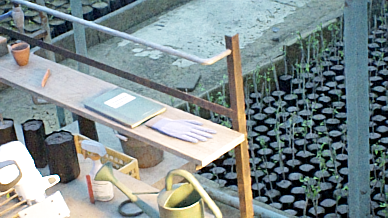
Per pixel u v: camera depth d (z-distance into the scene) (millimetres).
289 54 6210
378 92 5865
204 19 6880
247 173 3175
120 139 4554
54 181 3083
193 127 3120
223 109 3096
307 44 6317
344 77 5924
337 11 6724
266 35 6549
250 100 5924
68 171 3658
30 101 6068
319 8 6841
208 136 3068
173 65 6287
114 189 3616
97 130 4940
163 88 3266
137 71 6264
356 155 3768
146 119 3205
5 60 3716
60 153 3617
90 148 3472
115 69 3412
